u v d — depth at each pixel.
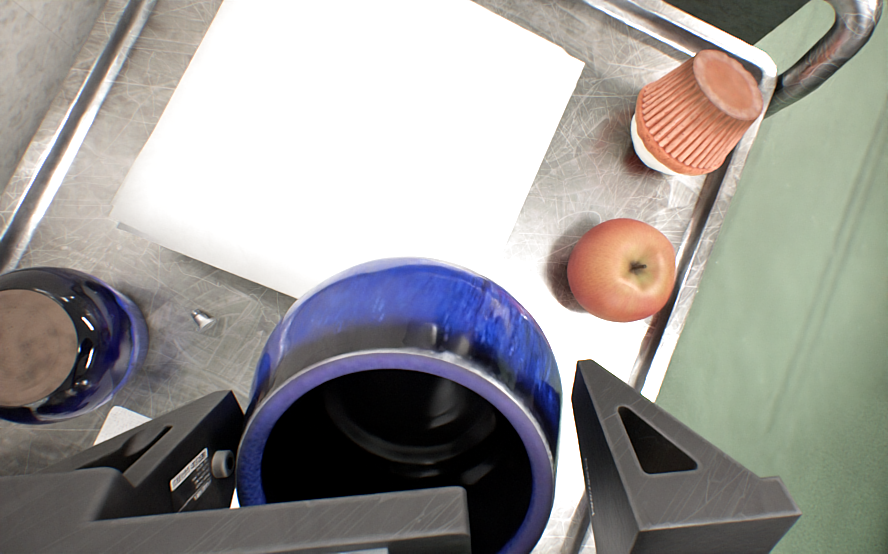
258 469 0.114
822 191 1.348
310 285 0.312
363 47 0.323
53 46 0.377
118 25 0.331
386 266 0.132
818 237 1.338
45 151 0.319
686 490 0.101
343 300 0.121
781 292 1.317
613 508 0.110
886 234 1.361
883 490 1.317
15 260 0.326
